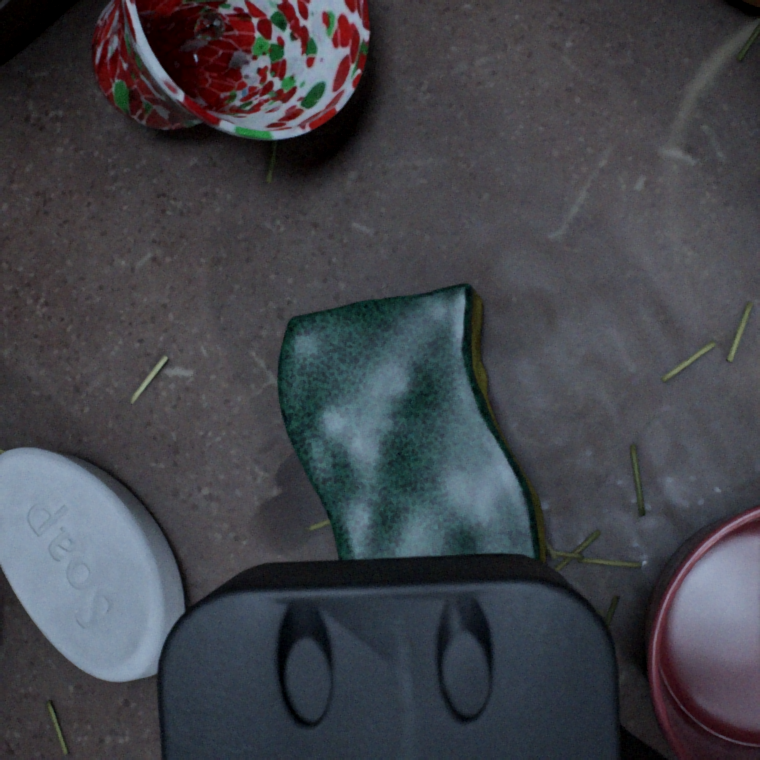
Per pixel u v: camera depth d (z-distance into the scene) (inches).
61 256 16.86
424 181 15.74
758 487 14.14
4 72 17.63
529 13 15.77
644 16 15.38
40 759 15.77
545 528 14.68
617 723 4.33
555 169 15.35
